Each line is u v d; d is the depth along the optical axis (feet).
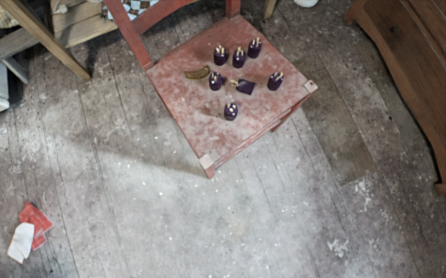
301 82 2.128
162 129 3.581
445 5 2.210
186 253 3.199
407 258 3.131
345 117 3.607
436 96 2.838
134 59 3.846
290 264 3.154
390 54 3.353
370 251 3.170
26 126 3.614
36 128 3.604
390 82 3.741
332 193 3.357
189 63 2.175
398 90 3.709
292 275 3.121
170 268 3.155
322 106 3.647
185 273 3.140
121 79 3.769
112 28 3.102
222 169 3.445
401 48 3.110
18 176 3.429
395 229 3.228
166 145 3.527
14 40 3.155
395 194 3.340
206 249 3.209
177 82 2.133
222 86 2.122
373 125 3.574
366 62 3.819
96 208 3.331
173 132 3.568
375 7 3.244
